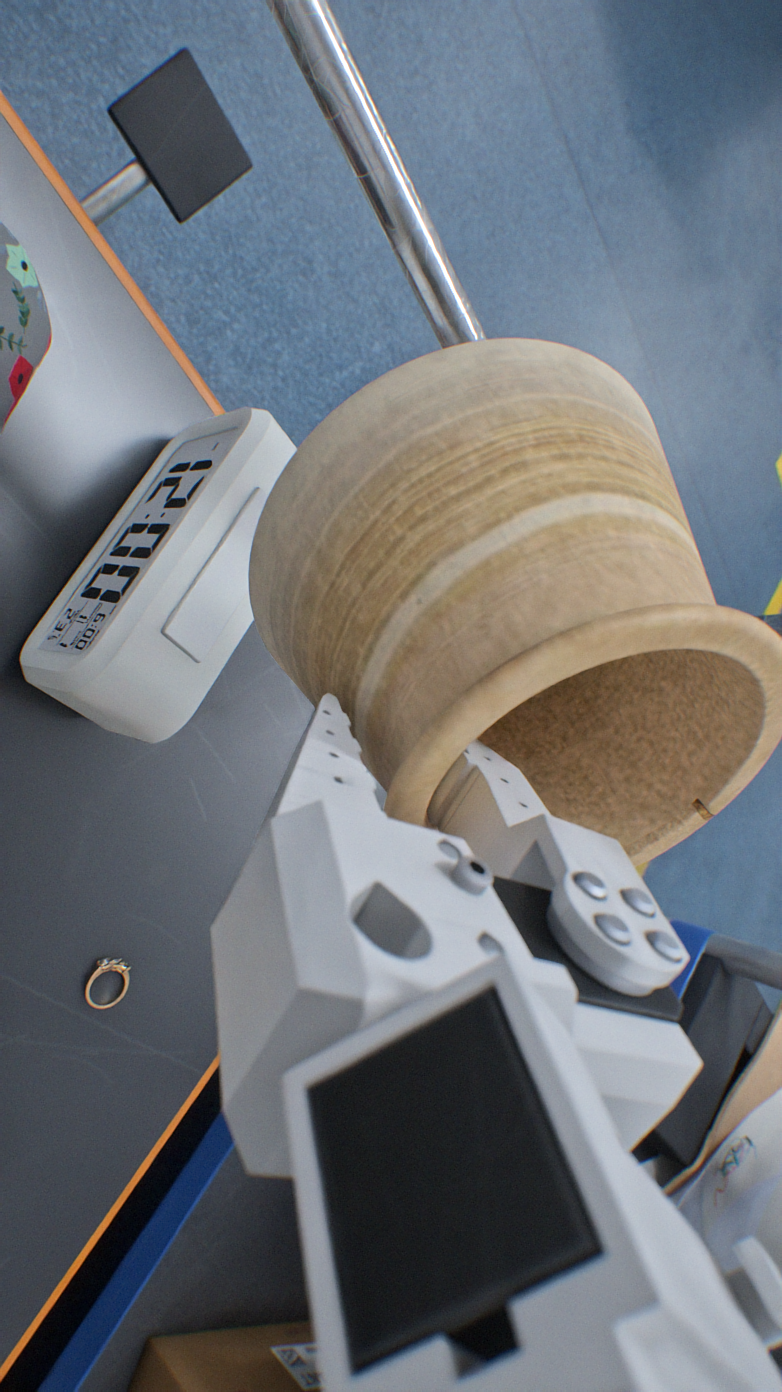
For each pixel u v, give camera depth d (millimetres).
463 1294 71
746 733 186
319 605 192
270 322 968
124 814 374
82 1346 753
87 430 343
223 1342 826
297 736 433
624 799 214
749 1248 102
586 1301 66
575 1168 73
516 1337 73
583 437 181
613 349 1402
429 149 1092
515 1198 74
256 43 915
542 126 1226
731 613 153
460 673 162
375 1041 93
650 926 133
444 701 163
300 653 206
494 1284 70
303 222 981
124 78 827
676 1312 66
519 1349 75
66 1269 382
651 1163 694
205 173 592
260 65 921
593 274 1344
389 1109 87
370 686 181
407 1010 94
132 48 829
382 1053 92
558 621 157
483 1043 86
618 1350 63
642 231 1416
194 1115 1030
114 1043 385
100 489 350
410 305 1102
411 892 117
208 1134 834
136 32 829
